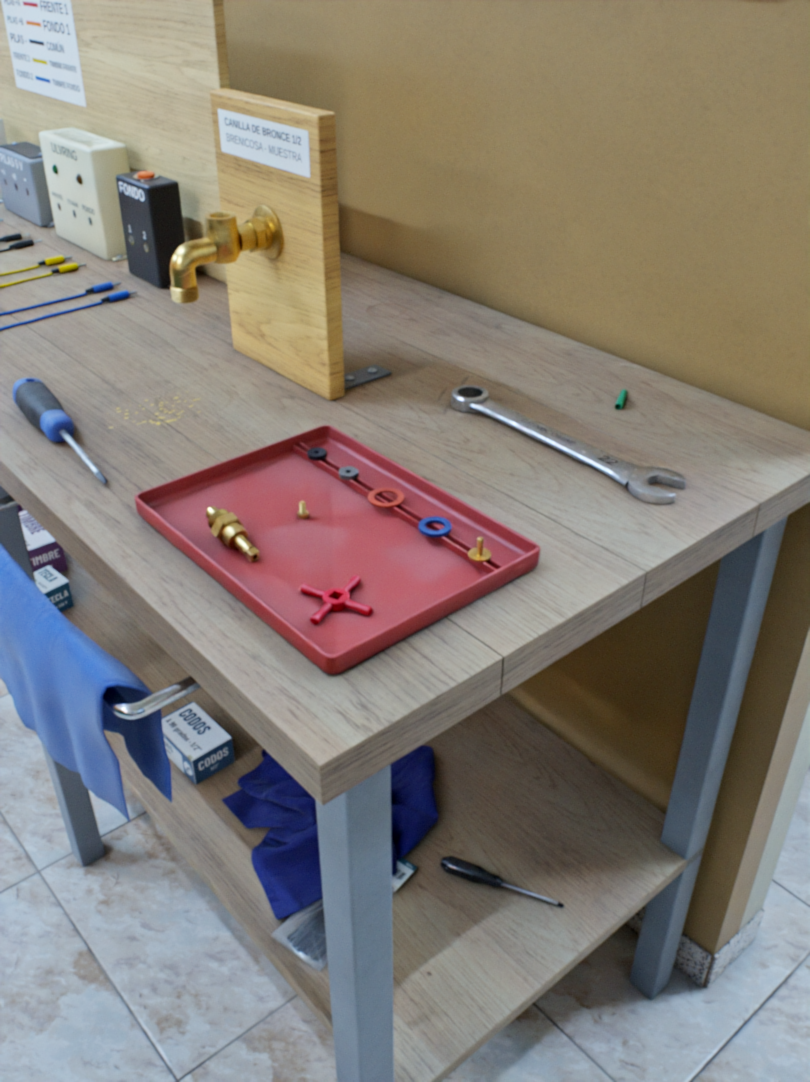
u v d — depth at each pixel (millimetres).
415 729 630
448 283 1264
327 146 863
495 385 1023
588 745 1383
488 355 1089
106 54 1317
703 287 977
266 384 1027
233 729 1382
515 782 1299
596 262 1069
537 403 988
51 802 1658
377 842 714
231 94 936
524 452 902
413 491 835
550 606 709
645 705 1262
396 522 795
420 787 1273
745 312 951
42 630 759
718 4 859
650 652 1221
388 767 682
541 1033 1319
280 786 1240
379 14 1184
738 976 1387
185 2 1129
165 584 732
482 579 706
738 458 892
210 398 999
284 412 971
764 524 851
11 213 1589
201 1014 1342
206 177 1231
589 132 1014
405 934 1109
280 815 1243
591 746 1378
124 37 1264
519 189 1115
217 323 1172
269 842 1215
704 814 1164
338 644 667
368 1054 852
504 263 1175
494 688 672
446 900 1146
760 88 858
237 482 849
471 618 697
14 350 1107
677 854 1200
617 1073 1272
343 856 706
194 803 1269
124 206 1267
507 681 679
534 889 1159
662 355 1046
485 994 1047
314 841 1180
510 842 1217
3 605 800
